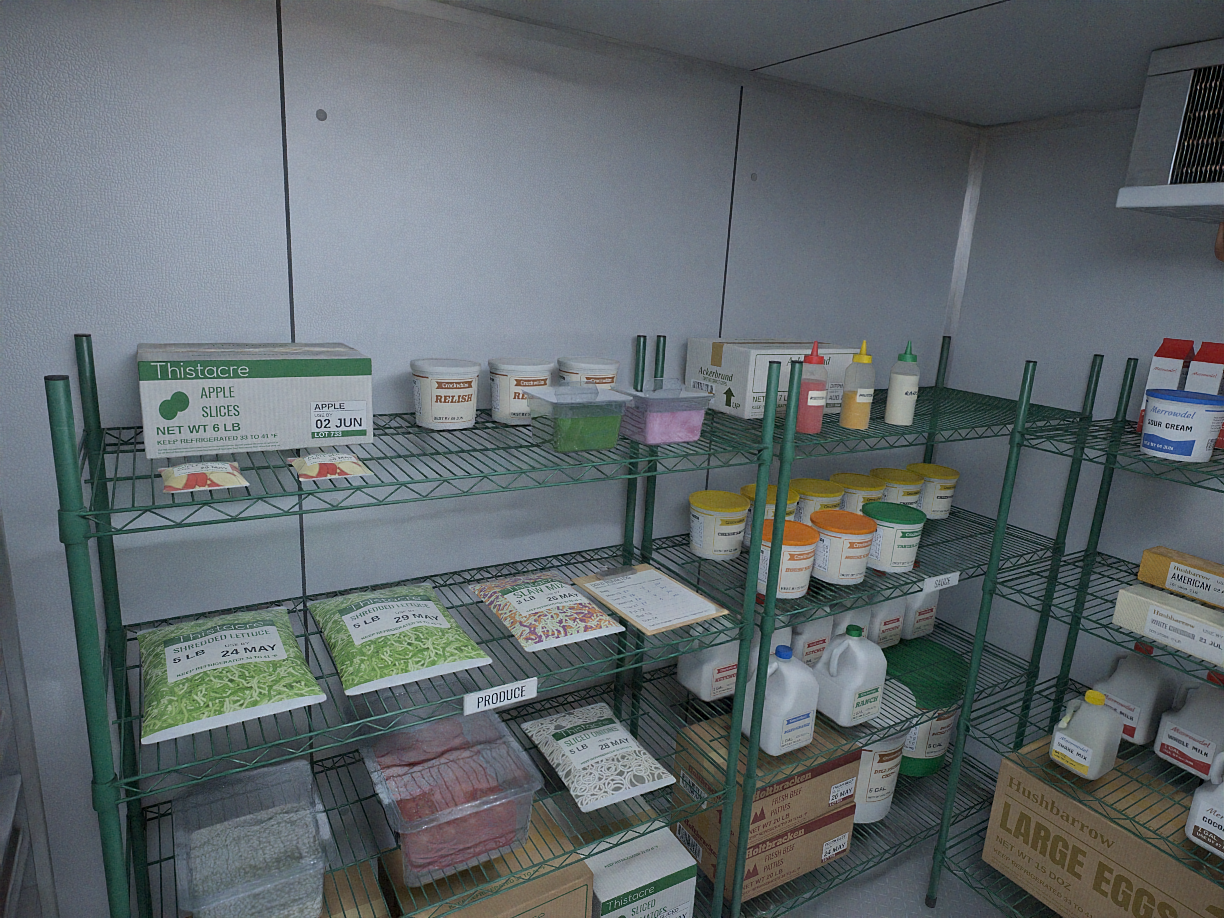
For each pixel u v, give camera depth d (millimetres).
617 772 1739
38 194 1299
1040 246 2357
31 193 1294
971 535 2346
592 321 1911
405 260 1640
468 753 1725
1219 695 1881
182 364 1212
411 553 1804
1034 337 2395
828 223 2244
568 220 1814
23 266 1311
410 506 1776
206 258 1448
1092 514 2285
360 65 1507
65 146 1302
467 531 1867
